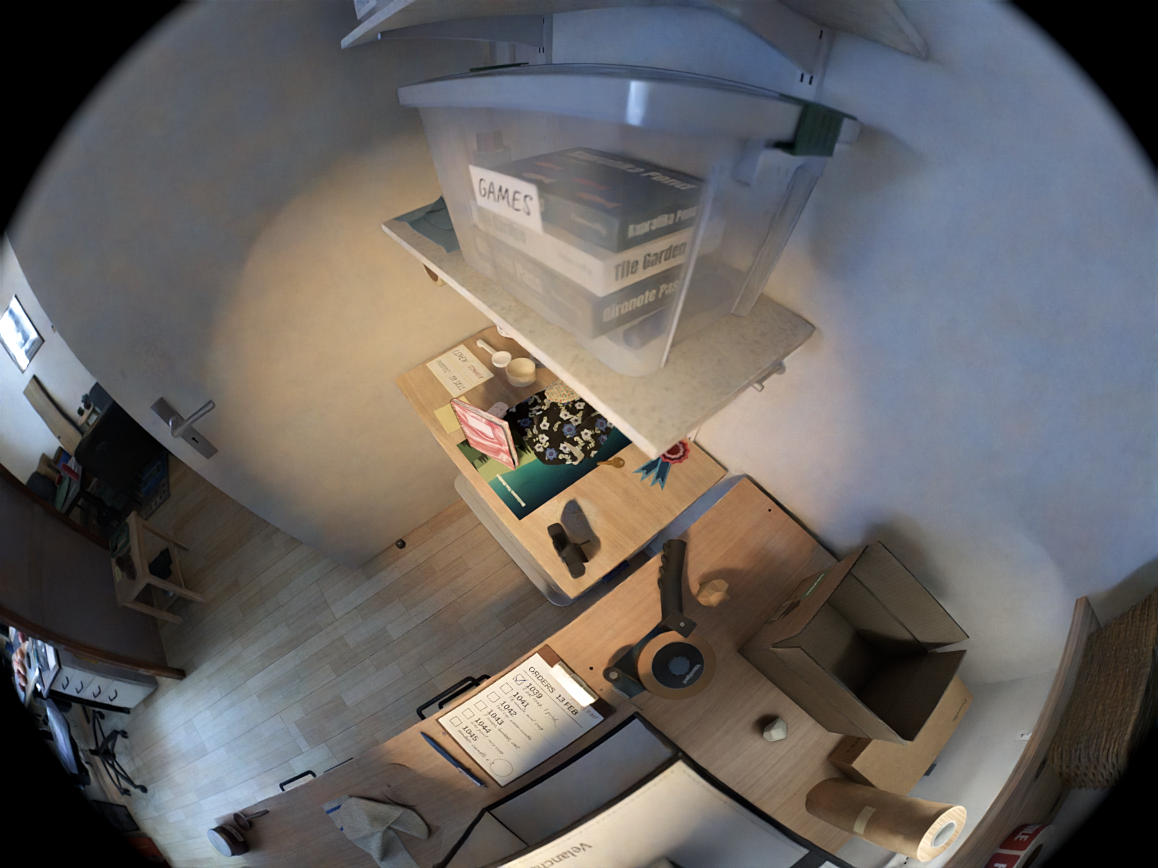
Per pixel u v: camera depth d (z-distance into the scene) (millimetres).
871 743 390
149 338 383
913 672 415
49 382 790
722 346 410
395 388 965
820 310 432
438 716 486
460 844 266
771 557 647
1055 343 196
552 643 566
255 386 650
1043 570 285
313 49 240
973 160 166
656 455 348
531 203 278
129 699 643
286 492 899
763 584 621
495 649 1274
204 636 1100
